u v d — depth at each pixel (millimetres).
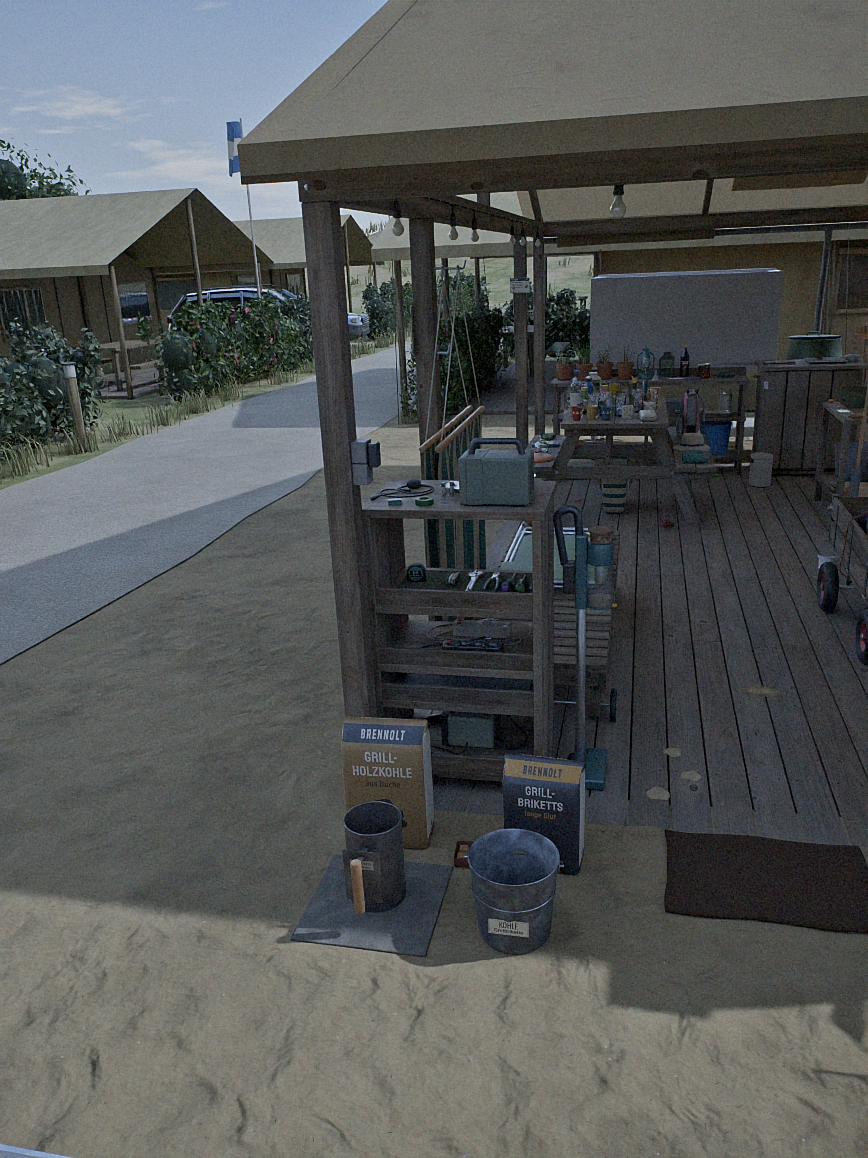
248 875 2882
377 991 2400
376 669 3180
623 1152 1941
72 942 2630
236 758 3581
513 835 2637
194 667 4430
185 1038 2279
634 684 4048
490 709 3137
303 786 3365
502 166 2300
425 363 3947
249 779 3428
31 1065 2219
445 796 3260
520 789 2762
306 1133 2013
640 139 2210
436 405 3999
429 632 3420
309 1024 2305
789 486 7302
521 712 3115
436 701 3172
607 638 3724
